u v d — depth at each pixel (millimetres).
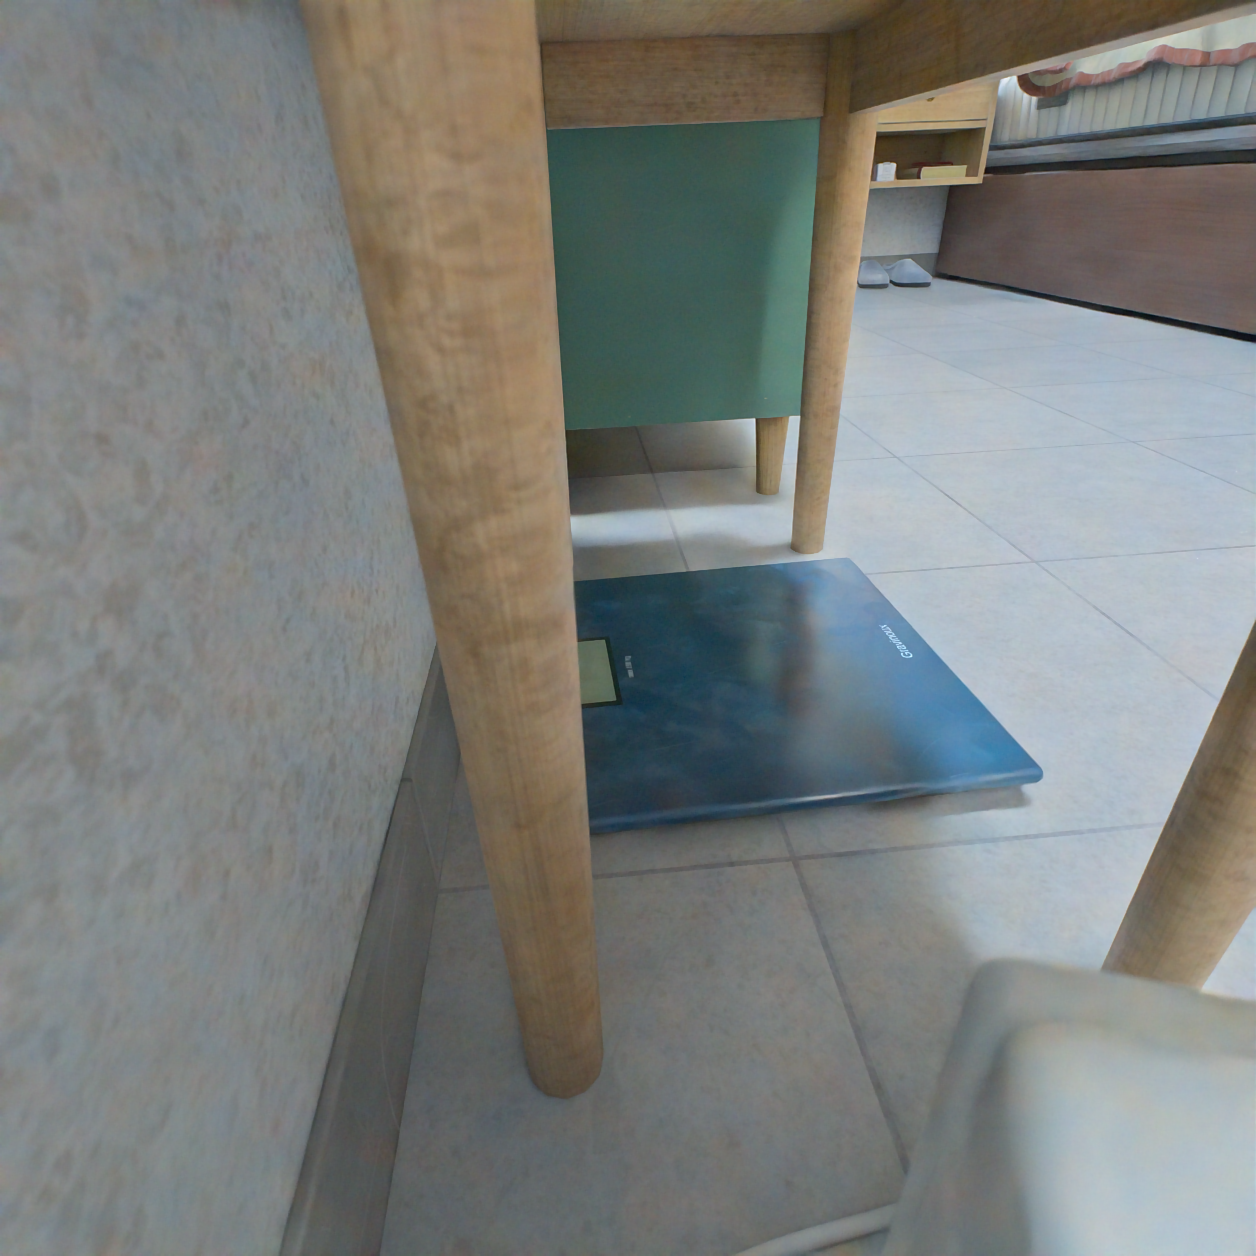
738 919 374
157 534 166
